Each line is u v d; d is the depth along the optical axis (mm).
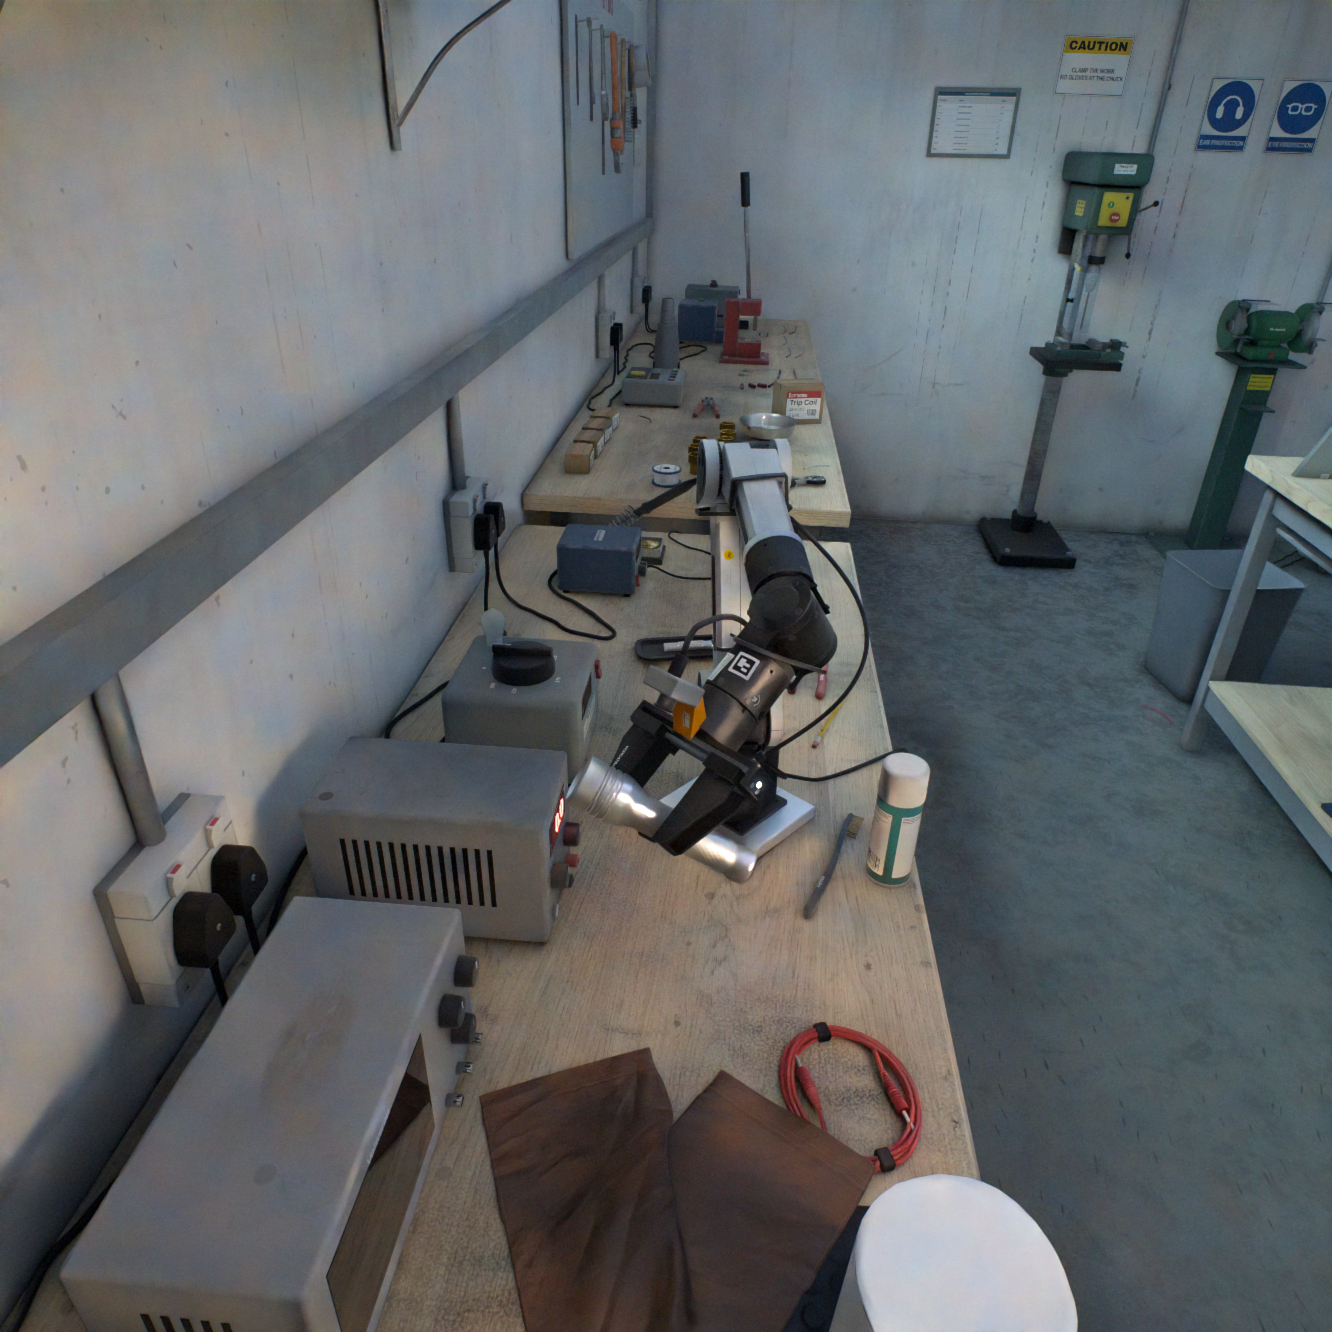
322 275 1044
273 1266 540
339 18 1045
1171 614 3132
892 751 1290
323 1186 582
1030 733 2927
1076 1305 1484
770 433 2395
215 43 815
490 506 1594
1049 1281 538
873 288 4062
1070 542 4352
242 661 926
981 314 4075
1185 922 2228
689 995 921
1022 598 3799
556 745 1169
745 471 946
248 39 866
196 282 810
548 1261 698
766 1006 912
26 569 638
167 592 747
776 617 800
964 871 2363
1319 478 2347
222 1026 682
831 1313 671
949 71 3664
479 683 1174
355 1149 603
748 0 3608
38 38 618
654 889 1049
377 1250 636
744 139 3833
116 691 707
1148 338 4066
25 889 656
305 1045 670
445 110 1407
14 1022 654
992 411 4268
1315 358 4048
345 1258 579
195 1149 600
